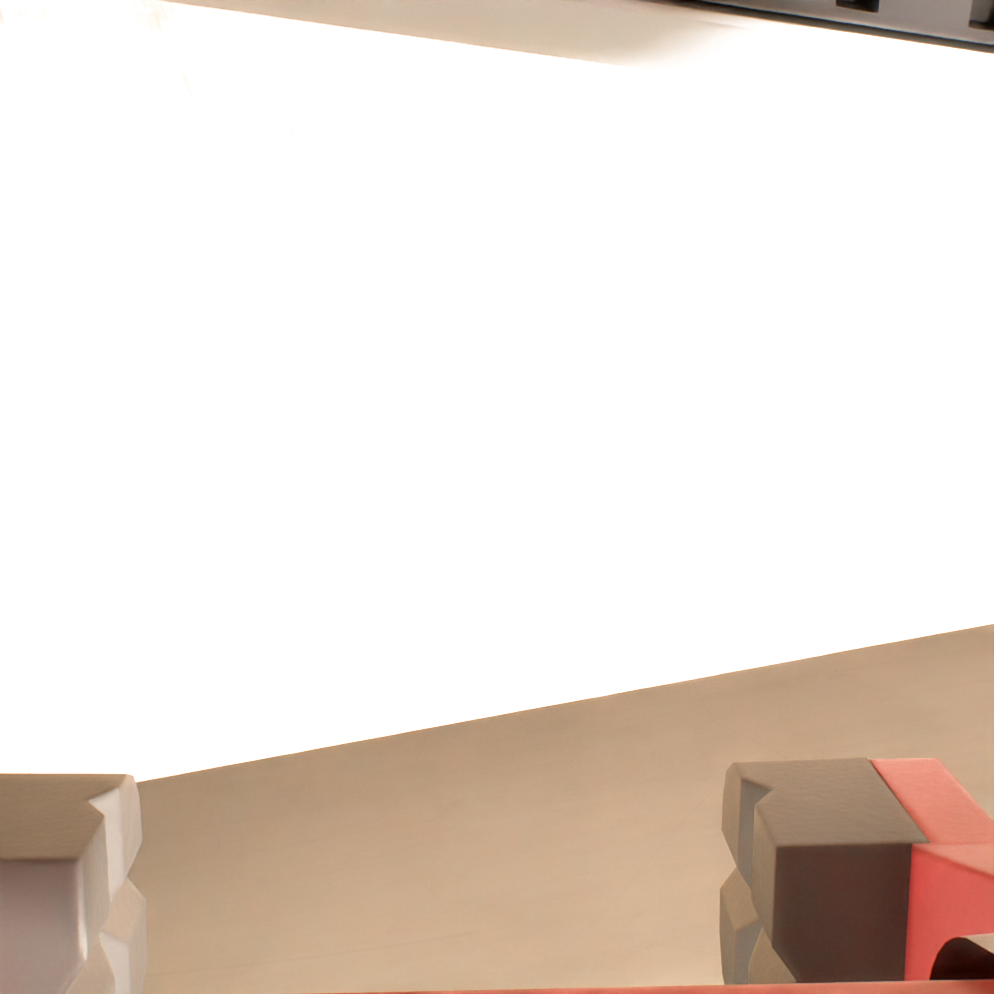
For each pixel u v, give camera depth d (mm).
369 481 291
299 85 253
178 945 384
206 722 314
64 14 244
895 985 60
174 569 296
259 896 395
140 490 286
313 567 299
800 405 292
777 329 284
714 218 272
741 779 104
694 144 265
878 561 312
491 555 301
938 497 306
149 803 433
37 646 301
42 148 254
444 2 104
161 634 303
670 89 260
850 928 94
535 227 269
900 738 410
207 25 247
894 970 95
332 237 266
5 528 287
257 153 258
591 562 305
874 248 278
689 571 308
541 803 409
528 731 435
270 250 266
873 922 94
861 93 114
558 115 260
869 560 311
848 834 94
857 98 114
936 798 99
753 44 108
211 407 280
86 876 93
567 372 284
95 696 308
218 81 251
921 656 437
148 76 250
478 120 259
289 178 260
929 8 104
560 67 256
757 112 263
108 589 296
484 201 266
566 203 268
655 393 288
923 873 92
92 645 302
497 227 268
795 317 283
